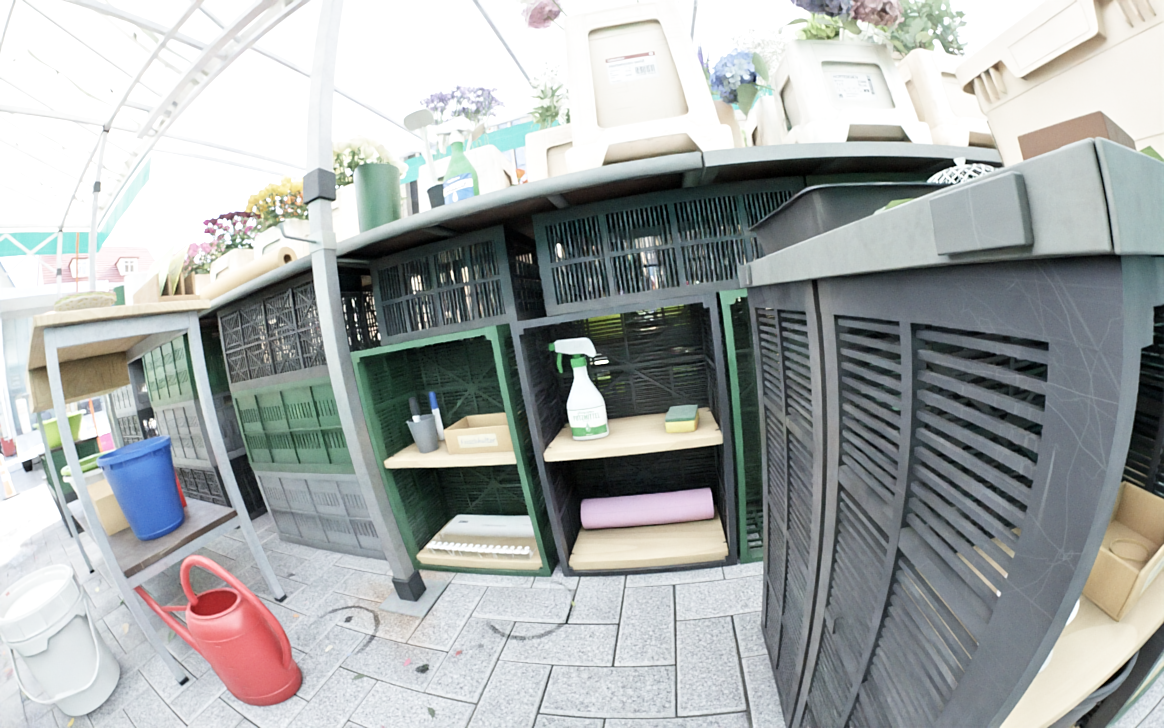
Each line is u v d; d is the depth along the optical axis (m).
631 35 0.653
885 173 0.697
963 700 0.086
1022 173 0.065
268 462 0.958
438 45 1.787
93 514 0.278
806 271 0.263
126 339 0.568
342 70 1.701
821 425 0.294
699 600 0.686
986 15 1.221
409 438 0.986
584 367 0.833
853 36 0.675
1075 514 0.058
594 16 0.642
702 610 0.655
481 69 2.175
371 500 0.716
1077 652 0.093
